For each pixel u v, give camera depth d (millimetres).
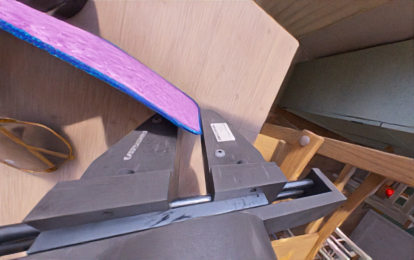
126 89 57
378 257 2916
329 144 209
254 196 58
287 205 56
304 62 900
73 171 162
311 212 62
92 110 148
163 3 138
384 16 466
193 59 165
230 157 74
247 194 57
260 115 230
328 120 855
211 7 153
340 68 682
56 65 127
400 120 464
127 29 135
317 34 659
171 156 67
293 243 445
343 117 622
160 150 69
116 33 133
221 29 164
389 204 1416
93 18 125
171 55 156
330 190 67
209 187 64
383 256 2860
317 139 204
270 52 197
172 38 151
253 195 58
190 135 198
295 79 937
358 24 530
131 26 135
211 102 192
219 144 81
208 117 105
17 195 151
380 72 540
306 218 68
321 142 207
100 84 143
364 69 590
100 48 65
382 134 629
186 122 73
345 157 187
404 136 515
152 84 75
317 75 790
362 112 562
